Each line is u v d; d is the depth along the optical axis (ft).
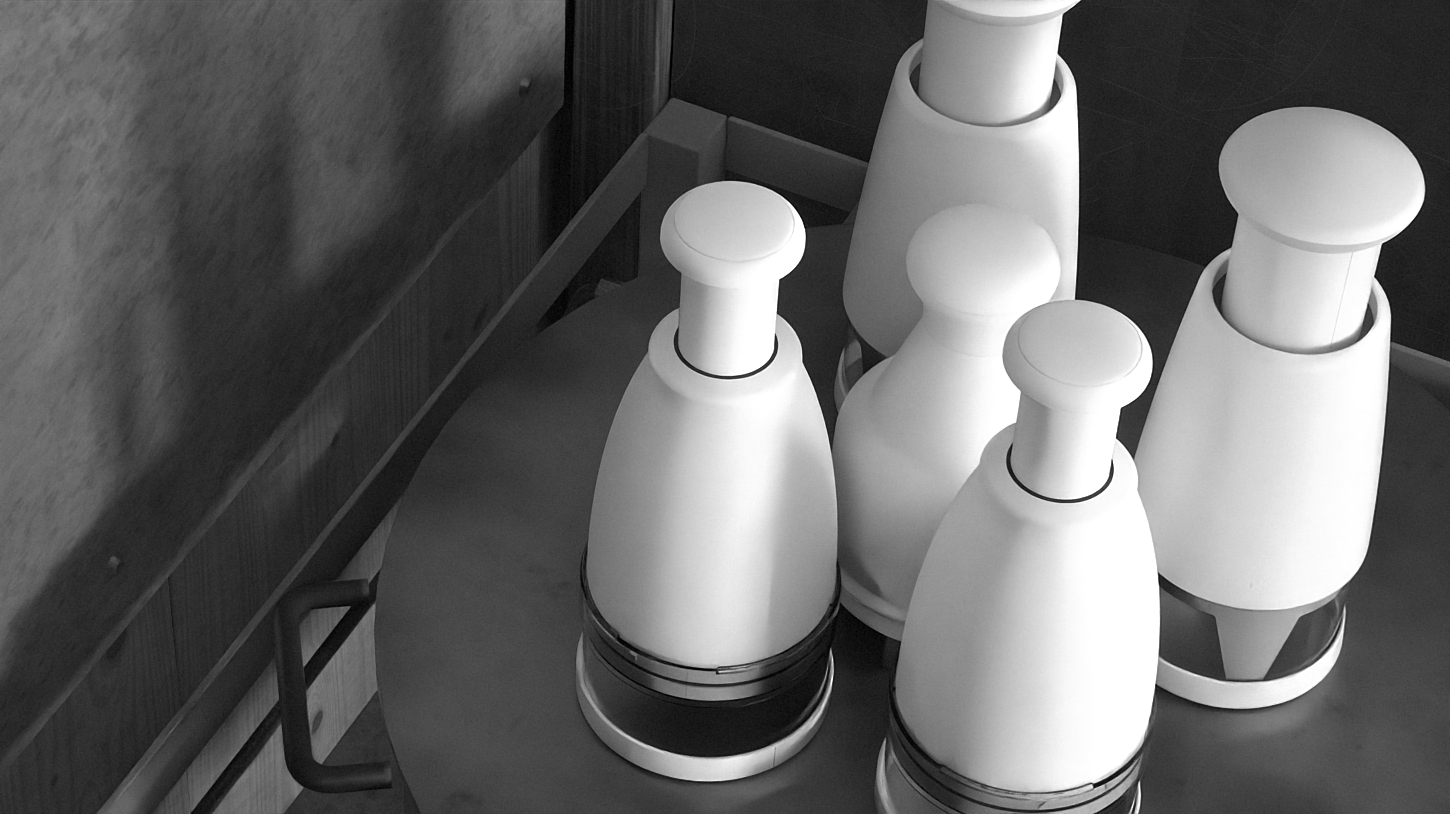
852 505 4.049
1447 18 4.736
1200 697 4.158
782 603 3.885
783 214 3.653
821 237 4.761
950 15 4.019
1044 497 3.619
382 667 4.160
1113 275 4.732
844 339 4.614
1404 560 4.366
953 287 3.825
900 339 4.288
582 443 4.450
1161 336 4.647
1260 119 3.808
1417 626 4.285
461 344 5.624
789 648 3.946
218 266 4.456
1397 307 5.093
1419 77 4.818
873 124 5.327
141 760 4.176
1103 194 5.209
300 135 4.550
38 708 4.411
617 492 3.844
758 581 3.845
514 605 4.242
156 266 4.294
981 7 3.947
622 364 4.560
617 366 4.557
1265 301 3.811
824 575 3.930
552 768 4.058
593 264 5.742
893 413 3.992
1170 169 5.121
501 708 4.121
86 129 4.009
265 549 5.166
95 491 4.350
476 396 4.504
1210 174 5.093
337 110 4.630
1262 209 3.705
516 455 4.429
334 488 5.333
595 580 3.956
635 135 5.510
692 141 5.064
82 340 4.179
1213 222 5.148
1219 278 3.944
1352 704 4.187
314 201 4.662
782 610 3.892
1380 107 4.880
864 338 4.339
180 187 4.281
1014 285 3.825
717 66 5.397
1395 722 4.169
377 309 4.990
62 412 4.195
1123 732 3.800
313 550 4.439
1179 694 4.169
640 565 3.856
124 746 4.941
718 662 3.916
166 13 4.093
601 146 5.560
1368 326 3.899
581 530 4.338
